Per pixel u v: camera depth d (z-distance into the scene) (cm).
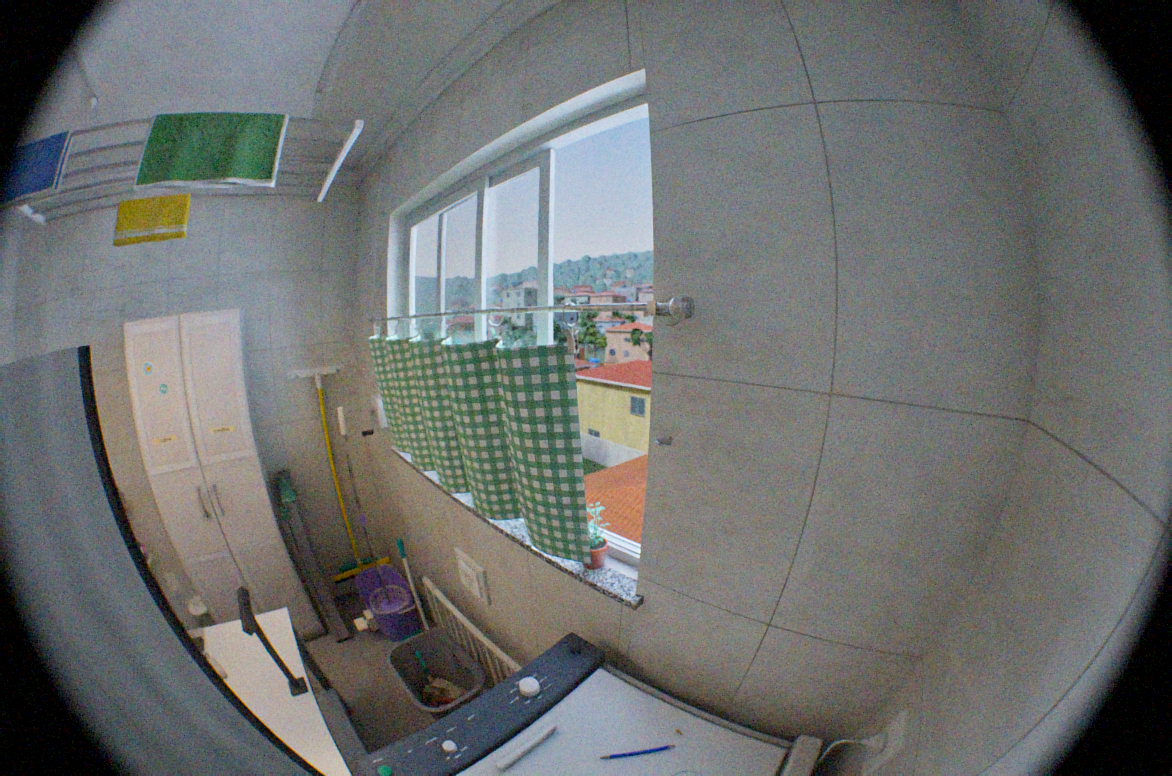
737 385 45.9
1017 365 19.6
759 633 45.0
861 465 35.1
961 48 12.3
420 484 126.5
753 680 45.3
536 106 63.3
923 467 29.3
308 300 147.0
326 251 150.1
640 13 43.2
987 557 20.4
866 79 25.0
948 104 18.3
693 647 53.9
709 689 51.7
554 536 68.1
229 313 94.4
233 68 41.7
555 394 60.4
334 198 146.6
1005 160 15.0
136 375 59.9
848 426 36.2
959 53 13.0
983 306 22.4
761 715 43.5
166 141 22.0
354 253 163.0
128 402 67.8
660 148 47.6
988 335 22.3
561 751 38.1
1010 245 18.0
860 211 31.4
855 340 34.7
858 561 35.0
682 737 39.7
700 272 47.2
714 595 50.6
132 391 58.2
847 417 36.2
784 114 34.4
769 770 27.9
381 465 163.6
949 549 25.7
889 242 29.8
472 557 106.4
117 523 10.3
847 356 35.6
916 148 23.9
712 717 45.0
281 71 56.1
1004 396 21.2
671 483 54.5
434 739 36.1
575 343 58.7
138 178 19.6
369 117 103.9
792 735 38.2
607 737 41.3
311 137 104.0
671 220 48.8
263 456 132.3
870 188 29.8
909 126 23.5
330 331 159.2
